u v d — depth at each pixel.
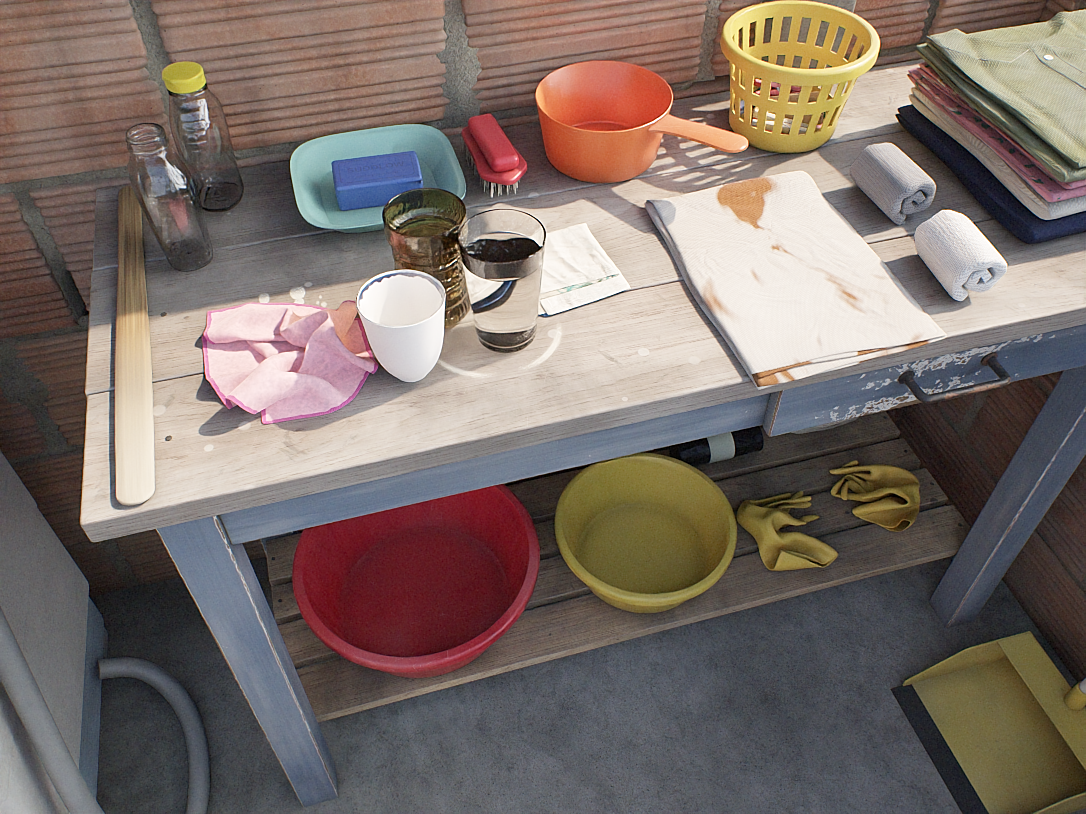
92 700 1.437
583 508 1.526
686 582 1.475
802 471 1.631
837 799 1.415
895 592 1.652
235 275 1.001
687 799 1.416
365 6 1.049
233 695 1.532
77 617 1.429
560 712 1.508
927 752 1.461
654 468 1.535
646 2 1.139
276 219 1.067
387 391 0.886
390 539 1.533
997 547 1.421
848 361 0.902
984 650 1.510
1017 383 1.524
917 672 1.551
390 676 1.379
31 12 0.964
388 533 1.530
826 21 1.150
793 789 1.425
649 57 1.191
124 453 0.826
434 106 1.158
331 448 0.839
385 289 0.868
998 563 1.463
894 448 1.665
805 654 1.573
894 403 1.044
